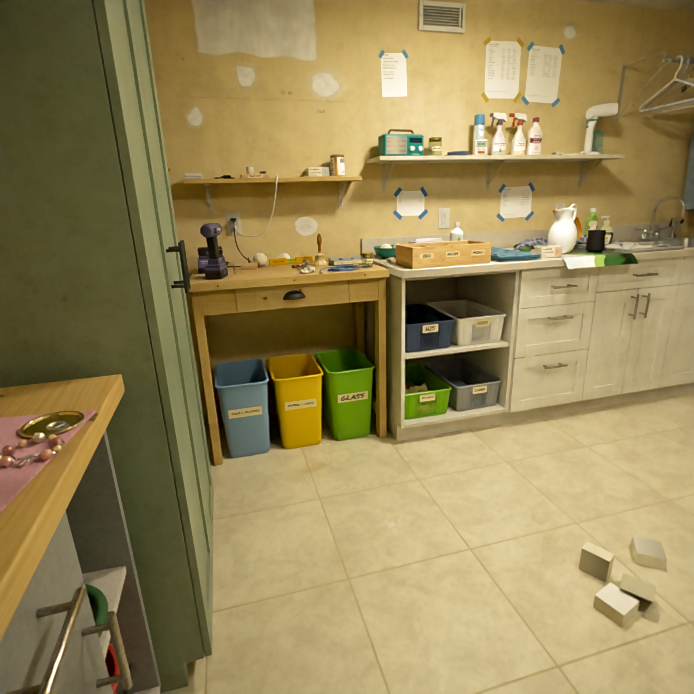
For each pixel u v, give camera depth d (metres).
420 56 2.380
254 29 2.147
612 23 2.609
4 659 0.426
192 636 1.161
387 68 2.352
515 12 2.446
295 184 2.395
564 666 1.221
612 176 2.896
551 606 1.401
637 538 1.602
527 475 2.065
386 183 2.522
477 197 2.690
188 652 1.172
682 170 3.027
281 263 2.373
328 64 2.274
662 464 2.114
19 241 0.817
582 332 2.425
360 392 2.349
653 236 2.998
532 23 2.487
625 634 1.304
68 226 0.830
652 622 1.338
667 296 2.513
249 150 2.289
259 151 2.303
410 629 1.341
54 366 0.892
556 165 2.769
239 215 2.359
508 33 2.468
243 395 2.180
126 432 0.967
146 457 0.994
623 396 2.743
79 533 0.927
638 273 2.423
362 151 2.439
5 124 0.764
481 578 1.513
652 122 2.862
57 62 0.759
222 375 2.473
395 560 1.601
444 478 2.063
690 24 2.741
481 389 2.421
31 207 0.807
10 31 0.732
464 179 2.637
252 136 2.275
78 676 0.586
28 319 0.856
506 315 2.351
